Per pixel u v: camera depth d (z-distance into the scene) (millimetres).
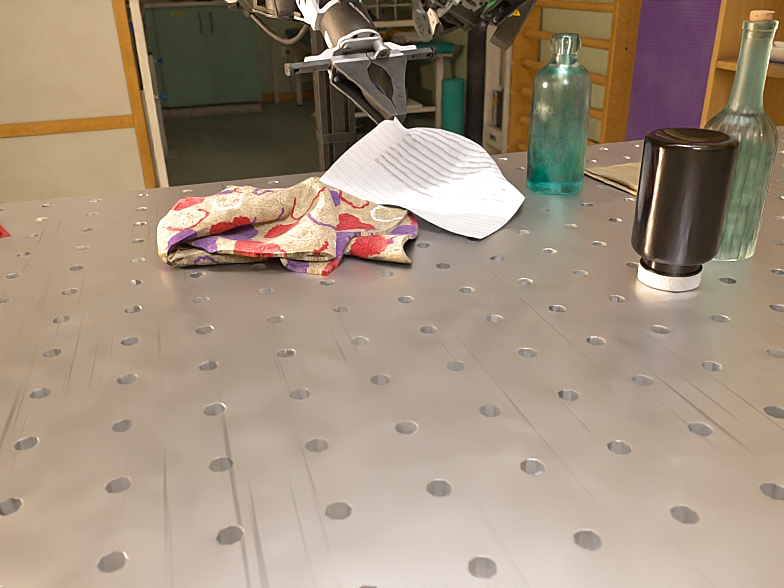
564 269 583
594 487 340
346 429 387
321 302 536
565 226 686
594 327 489
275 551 307
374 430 386
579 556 300
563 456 362
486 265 595
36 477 356
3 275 599
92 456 371
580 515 323
